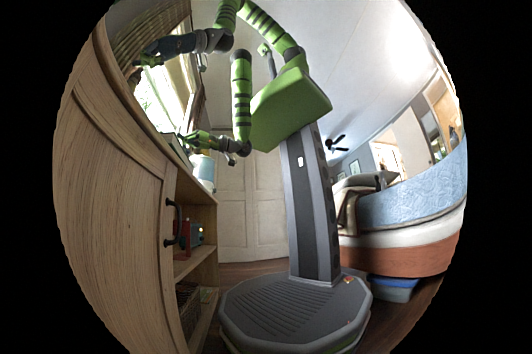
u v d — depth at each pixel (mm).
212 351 283
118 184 142
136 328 72
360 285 347
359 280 387
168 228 290
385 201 507
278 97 516
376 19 663
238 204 2123
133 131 171
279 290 485
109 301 52
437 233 172
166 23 450
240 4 386
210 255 921
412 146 1646
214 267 895
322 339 167
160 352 80
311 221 576
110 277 80
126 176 163
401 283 289
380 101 1867
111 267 91
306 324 242
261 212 2168
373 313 326
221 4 318
